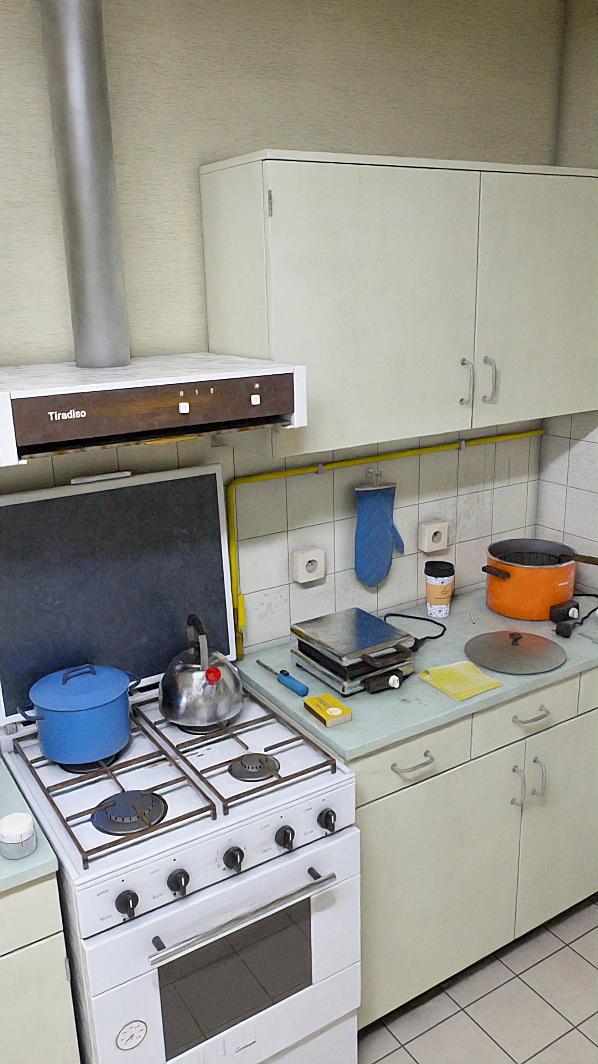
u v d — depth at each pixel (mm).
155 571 1992
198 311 1982
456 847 2107
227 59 1879
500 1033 2150
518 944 2432
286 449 1844
